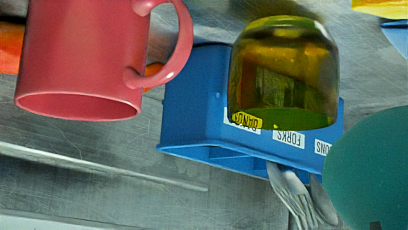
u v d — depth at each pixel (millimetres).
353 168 113
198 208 886
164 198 839
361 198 111
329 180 119
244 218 959
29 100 519
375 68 664
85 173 748
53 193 712
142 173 786
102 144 744
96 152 736
